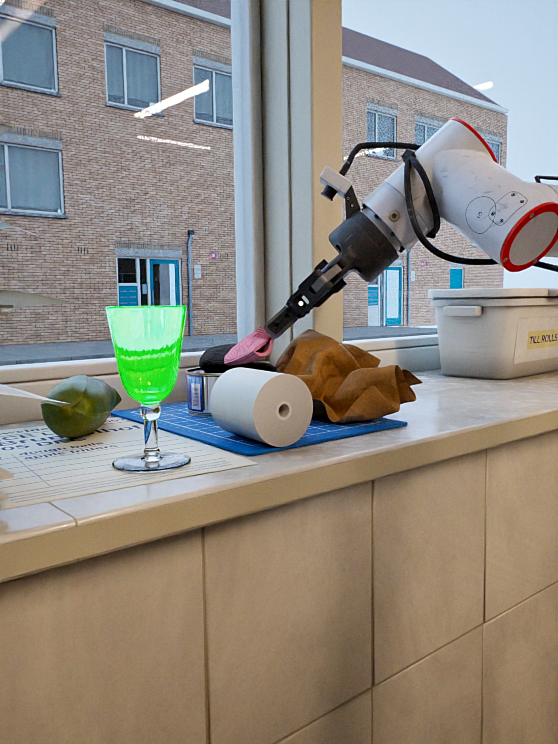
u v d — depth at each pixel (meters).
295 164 0.941
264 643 0.575
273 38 0.956
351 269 0.751
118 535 0.447
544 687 0.916
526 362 1.135
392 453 0.628
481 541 0.787
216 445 0.630
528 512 0.854
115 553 0.475
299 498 0.555
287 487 0.544
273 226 0.989
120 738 0.489
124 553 0.480
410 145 0.762
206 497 0.492
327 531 0.615
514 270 0.689
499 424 0.747
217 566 0.535
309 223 0.929
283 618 0.587
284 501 0.543
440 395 0.944
